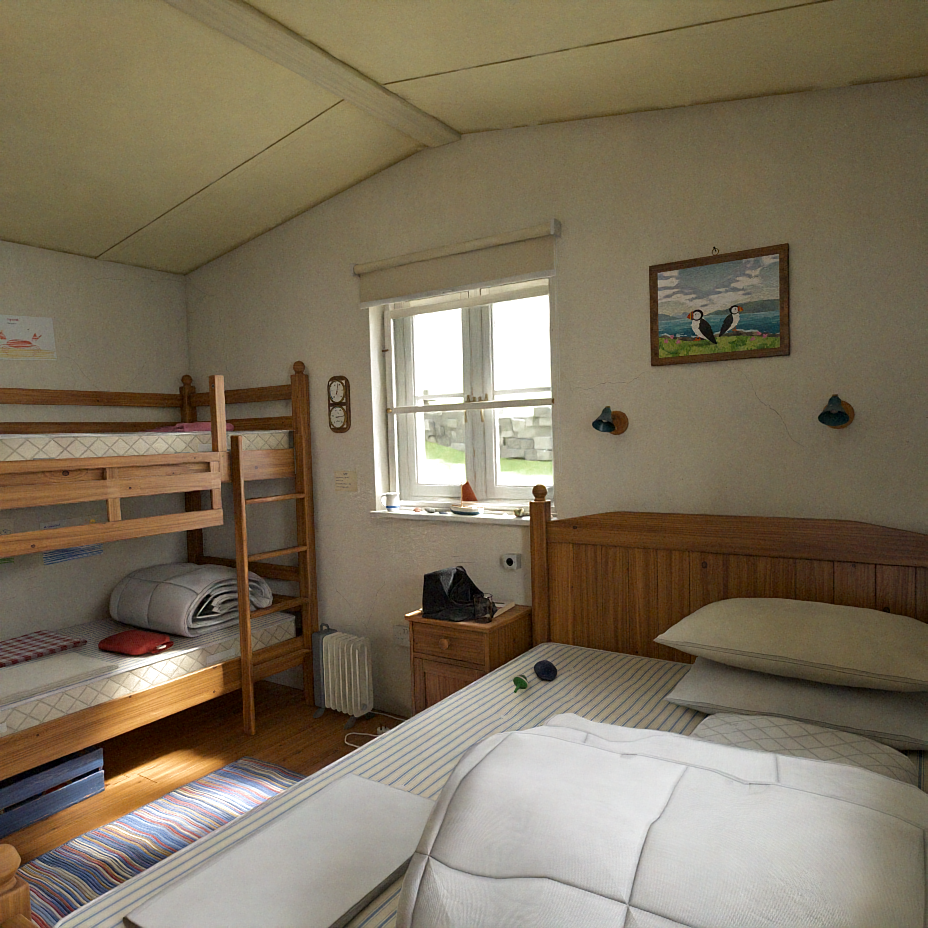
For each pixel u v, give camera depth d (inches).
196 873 50.79
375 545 131.18
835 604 85.83
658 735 43.65
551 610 108.14
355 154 117.84
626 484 102.67
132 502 149.05
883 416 83.95
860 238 84.23
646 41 77.87
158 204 124.01
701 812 34.73
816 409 87.98
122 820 95.95
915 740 65.15
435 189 118.80
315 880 49.75
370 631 133.17
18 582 130.43
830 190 85.72
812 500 88.84
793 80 84.04
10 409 129.23
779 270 88.99
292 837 55.09
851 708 68.87
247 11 79.11
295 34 85.03
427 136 113.52
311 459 138.07
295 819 57.62
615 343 102.37
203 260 152.21
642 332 100.00
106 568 144.37
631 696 84.08
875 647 67.22
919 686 63.42
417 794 62.82
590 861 32.26
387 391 131.84
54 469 96.35
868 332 84.33
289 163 117.26
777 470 90.96
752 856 30.49
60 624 136.76
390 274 124.20
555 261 106.26
